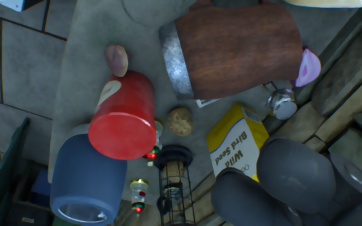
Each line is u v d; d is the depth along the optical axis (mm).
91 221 370
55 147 491
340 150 326
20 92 1220
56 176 330
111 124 293
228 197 69
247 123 396
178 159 528
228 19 236
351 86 335
